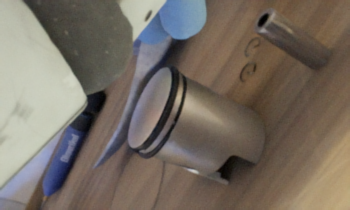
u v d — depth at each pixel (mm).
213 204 145
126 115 261
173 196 181
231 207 133
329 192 112
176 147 118
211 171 129
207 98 122
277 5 165
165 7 92
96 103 503
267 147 128
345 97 105
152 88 125
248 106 151
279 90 136
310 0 142
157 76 129
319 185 109
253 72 158
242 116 129
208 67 210
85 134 529
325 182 109
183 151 119
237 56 181
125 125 264
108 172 324
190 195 165
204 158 123
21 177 652
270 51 154
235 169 141
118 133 264
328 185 110
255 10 184
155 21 104
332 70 114
